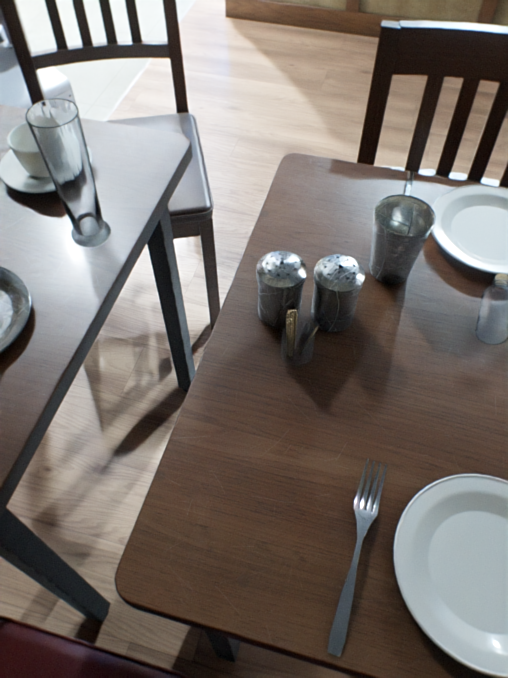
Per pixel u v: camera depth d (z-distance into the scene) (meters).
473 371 0.658
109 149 0.903
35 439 0.619
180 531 0.547
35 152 0.794
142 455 1.397
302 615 0.504
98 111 2.270
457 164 2.081
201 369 0.657
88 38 1.346
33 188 0.819
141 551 0.536
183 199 1.270
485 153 1.028
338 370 0.658
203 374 0.653
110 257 0.763
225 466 0.587
